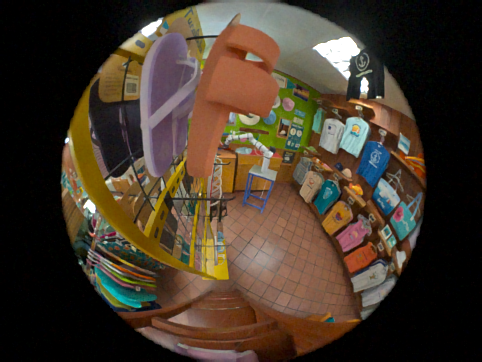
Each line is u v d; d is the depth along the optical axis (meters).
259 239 1.480
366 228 0.687
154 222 0.137
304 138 2.136
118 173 0.086
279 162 1.990
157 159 0.094
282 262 1.169
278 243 1.436
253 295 0.765
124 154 0.097
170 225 0.292
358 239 0.743
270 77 0.051
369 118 0.566
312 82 1.135
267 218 1.843
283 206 2.139
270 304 0.644
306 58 0.516
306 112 1.733
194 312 0.168
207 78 0.050
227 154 1.811
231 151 1.960
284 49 0.493
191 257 0.323
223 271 0.991
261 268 1.095
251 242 1.426
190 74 0.092
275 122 1.845
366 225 0.725
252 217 1.825
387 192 0.401
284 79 1.239
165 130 0.097
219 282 0.874
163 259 0.128
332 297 0.470
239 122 1.762
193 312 0.166
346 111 0.896
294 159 2.469
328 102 1.231
